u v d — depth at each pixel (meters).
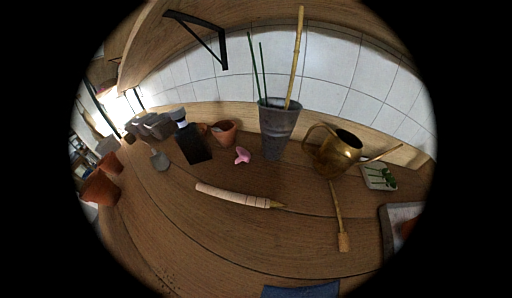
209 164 0.269
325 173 0.209
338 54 0.126
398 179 0.131
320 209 0.156
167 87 0.382
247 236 0.131
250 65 0.230
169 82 0.353
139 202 0.145
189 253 0.091
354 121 0.218
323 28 0.096
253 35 0.162
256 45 0.183
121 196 0.134
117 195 0.122
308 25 0.105
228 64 0.243
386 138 0.165
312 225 0.134
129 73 0.175
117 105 0.638
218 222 0.150
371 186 0.146
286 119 0.161
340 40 0.099
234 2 0.059
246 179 0.232
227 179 0.232
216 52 0.219
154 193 0.178
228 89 0.310
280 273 0.071
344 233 0.091
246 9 0.082
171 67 0.286
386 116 0.143
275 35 0.150
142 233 0.088
